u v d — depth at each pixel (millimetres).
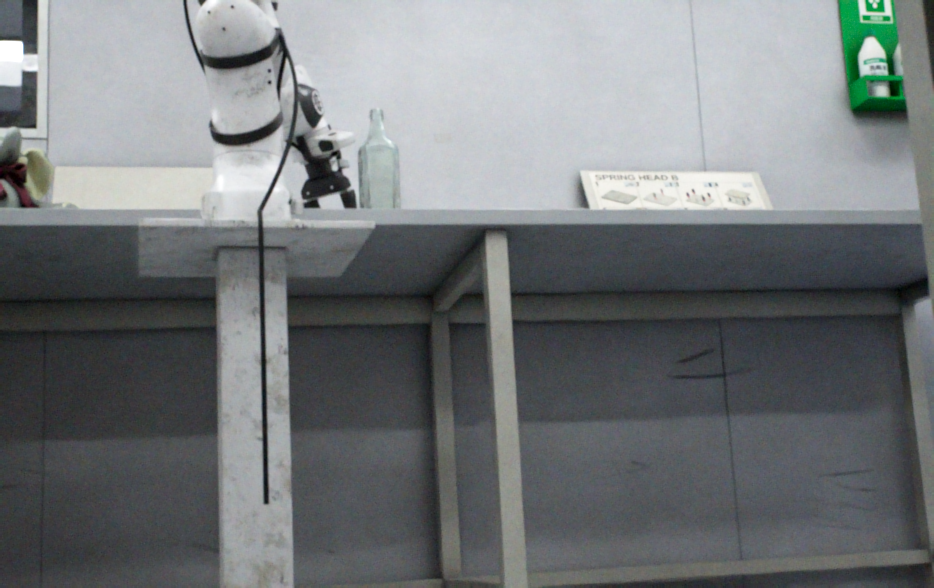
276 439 1917
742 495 3013
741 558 2983
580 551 2905
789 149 3222
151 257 1997
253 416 1915
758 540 2999
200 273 2129
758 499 3019
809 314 3060
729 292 3028
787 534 3017
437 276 2677
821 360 3124
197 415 2788
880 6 3351
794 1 3310
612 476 2956
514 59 3113
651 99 3169
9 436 2699
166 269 2085
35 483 2692
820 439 3082
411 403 2891
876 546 3058
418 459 2870
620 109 3146
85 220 2120
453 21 3099
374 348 2899
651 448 2989
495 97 3083
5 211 2096
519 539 2195
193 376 2803
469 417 2913
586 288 2897
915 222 2446
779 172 3203
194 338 2819
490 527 2873
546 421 2949
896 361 3166
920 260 2792
